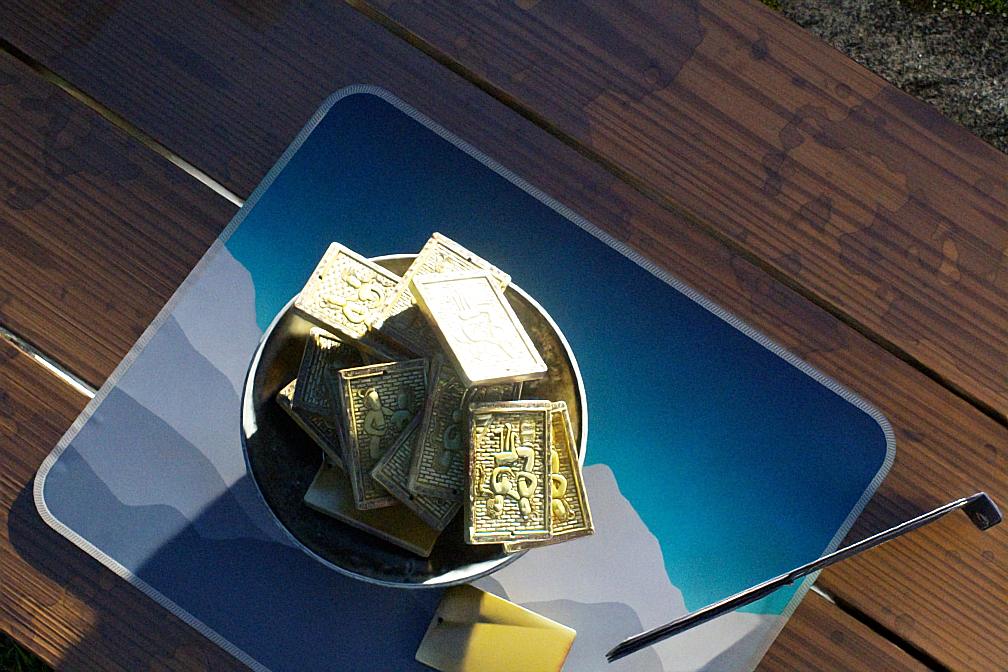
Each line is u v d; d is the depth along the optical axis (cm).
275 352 119.2
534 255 122.6
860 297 122.1
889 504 119.1
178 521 119.0
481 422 112.5
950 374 120.9
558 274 122.3
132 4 127.0
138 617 118.0
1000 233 123.0
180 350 121.4
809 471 119.4
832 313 123.2
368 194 123.6
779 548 118.3
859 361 121.2
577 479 115.5
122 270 122.9
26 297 122.6
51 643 117.7
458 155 124.2
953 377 120.9
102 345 121.8
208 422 120.4
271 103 125.4
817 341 121.5
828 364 121.1
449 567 116.4
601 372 120.9
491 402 112.8
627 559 118.3
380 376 113.4
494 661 116.3
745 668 116.7
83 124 125.1
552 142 124.6
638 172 124.1
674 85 125.4
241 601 117.9
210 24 126.6
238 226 123.2
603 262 122.5
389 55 126.0
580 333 121.5
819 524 118.6
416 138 124.5
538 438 114.1
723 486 119.2
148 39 126.4
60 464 119.9
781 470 119.4
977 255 122.7
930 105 208.3
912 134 124.5
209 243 123.3
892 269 122.5
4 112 125.4
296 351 119.7
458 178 123.8
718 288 122.3
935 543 118.6
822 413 120.2
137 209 123.8
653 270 122.3
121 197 124.0
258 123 125.1
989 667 116.9
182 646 117.6
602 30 126.3
